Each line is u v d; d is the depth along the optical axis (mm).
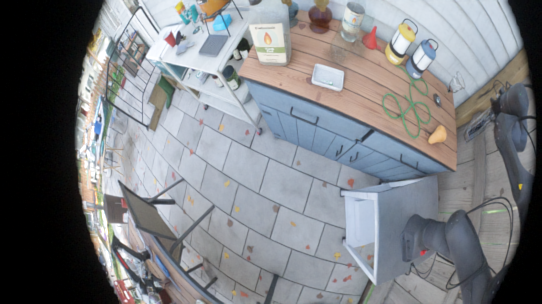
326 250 1228
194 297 462
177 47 715
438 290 383
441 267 471
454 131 558
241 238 1231
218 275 1100
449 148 536
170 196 1274
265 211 1305
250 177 1373
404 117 564
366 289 1134
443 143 544
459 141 679
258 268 1164
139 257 338
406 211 588
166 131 1455
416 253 460
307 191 1356
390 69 618
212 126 1480
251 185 1356
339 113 578
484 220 278
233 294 1052
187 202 1273
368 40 617
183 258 1092
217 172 1371
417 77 594
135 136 1418
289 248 1229
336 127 688
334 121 644
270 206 1318
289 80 587
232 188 1342
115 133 1403
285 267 1181
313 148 1183
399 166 794
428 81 620
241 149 1431
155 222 641
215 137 1453
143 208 594
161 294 348
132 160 1314
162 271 464
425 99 591
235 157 1412
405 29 465
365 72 606
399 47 537
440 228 360
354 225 1083
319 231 1273
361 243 1045
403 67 628
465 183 536
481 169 395
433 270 526
